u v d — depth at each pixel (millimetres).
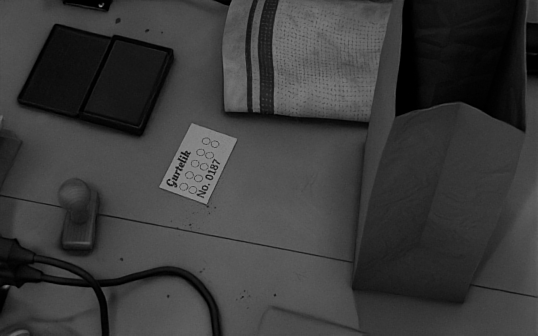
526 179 1106
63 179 1099
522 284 1043
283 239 1066
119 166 1108
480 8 903
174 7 1220
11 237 1064
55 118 1139
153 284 1039
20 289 1034
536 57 1164
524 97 801
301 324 867
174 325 1017
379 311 1027
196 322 1018
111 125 1126
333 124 1139
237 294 1034
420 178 868
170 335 1011
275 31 1174
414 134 812
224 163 1111
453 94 1013
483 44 951
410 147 827
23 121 1136
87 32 1189
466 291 1012
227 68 1139
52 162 1110
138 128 1115
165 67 1156
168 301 1029
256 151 1120
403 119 789
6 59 1179
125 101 1134
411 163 848
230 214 1080
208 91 1159
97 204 1070
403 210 913
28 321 1017
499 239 1069
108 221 1074
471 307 1030
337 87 1121
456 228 927
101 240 1063
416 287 1025
